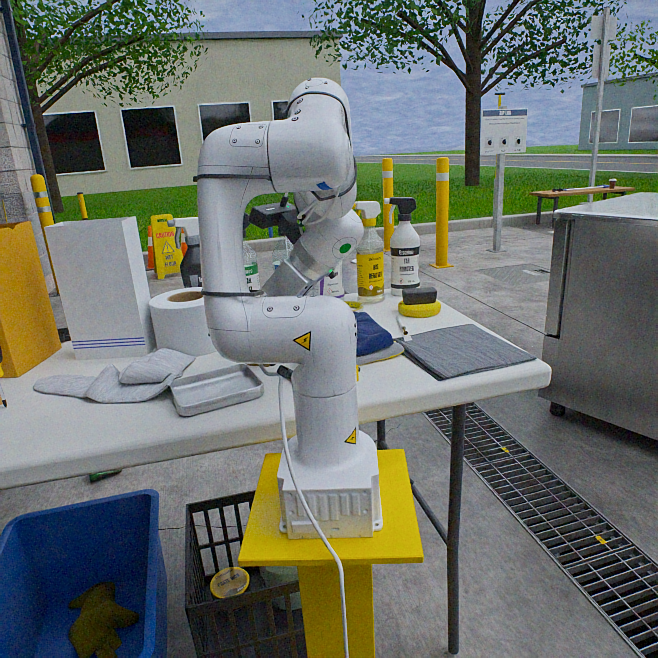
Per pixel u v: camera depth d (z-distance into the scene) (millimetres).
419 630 1177
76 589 1318
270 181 540
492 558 1375
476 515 1543
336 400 570
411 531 593
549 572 1314
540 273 4265
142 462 704
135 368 840
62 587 1304
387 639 1160
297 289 800
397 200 1217
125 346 988
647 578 1270
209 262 542
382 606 1249
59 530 1257
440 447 1909
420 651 1125
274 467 732
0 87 4016
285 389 822
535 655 1094
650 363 1661
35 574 1257
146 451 699
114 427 733
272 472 721
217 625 1213
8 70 4257
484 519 1524
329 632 685
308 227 787
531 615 1194
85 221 965
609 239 1667
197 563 1259
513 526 1487
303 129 519
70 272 932
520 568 1334
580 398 1906
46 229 905
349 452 603
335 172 531
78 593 1321
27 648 1123
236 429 726
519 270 4402
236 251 563
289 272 796
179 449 712
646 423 1721
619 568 1327
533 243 5497
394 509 631
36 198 4235
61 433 724
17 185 4225
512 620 1185
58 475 676
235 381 855
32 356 968
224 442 727
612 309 1720
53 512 1240
